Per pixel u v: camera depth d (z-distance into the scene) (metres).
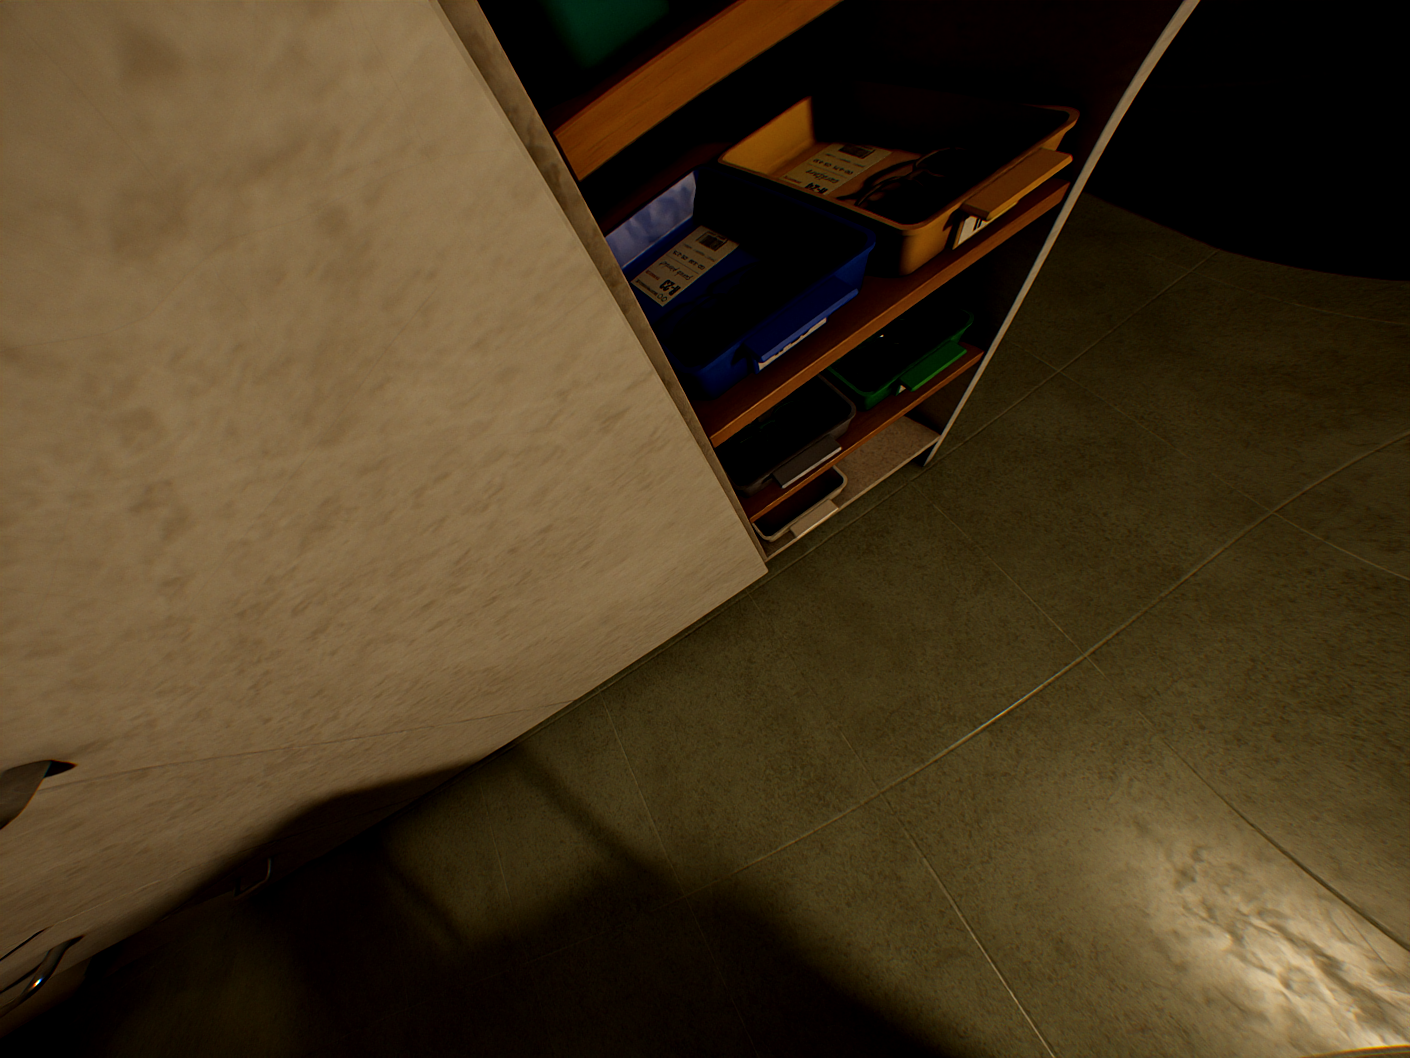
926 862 0.467
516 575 0.242
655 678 0.714
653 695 0.703
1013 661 0.515
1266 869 0.345
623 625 0.442
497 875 0.680
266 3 0.053
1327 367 0.471
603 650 0.484
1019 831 0.440
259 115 0.060
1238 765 0.377
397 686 0.278
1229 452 0.484
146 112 0.054
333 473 0.126
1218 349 0.533
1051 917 0.394
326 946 0.757
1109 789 0.418
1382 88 0.560
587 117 0.101
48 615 0.105
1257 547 0.436
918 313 0.434
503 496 0.181
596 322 0.135
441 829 0.762
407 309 0.101
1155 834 0.385
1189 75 0.664
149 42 0.051
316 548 0.146
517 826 0.704
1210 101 0.659
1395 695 0.356
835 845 0.515
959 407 0.501
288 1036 0.707
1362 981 0.314
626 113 0.104
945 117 0.264
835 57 0.314
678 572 0.392
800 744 0.584
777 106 0.416
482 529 0.191
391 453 0.133
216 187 0.064
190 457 0.097
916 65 0.264
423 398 0.124
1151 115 0.722
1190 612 0.445
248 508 0.118
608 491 0.221
